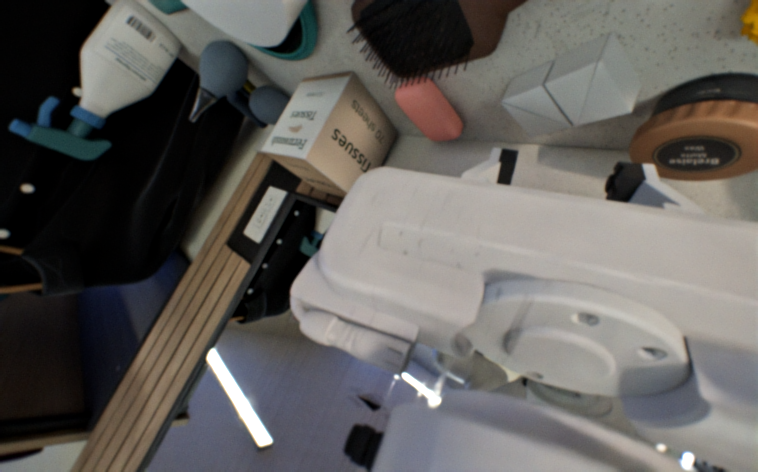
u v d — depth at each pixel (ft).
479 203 0.389
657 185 0.415
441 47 0.728
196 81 2.133
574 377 0.308
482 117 0.997
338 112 1.086
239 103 1.678
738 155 0.554
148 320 2.265
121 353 2.299
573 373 0.303
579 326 0.253
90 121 1.386
